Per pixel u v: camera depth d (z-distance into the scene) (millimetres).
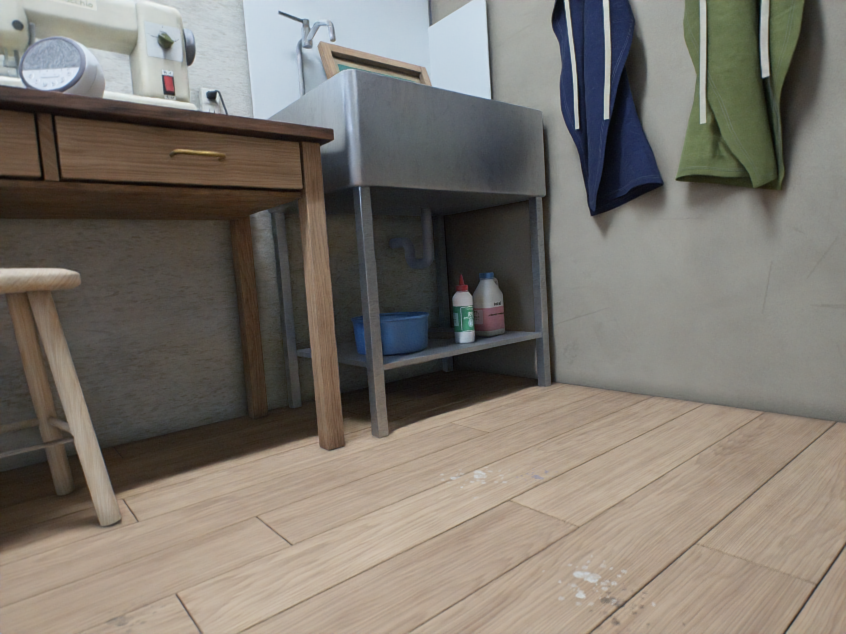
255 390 1539
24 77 881
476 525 813
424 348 1464
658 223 1430
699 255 1357
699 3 1194
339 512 890
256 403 1542
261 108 1581
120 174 929
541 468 1020
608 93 1378
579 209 1611
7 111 828
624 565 680
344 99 1202
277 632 597
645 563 681
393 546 767
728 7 1154
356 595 656
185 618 634
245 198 1127
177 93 1152
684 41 1330
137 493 1035
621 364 1559
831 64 1112
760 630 548
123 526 895
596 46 1395
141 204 1111
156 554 792
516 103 1749
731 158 1249
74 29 1050
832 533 721
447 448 1171
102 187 930
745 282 1282
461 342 1547
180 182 992
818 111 1138
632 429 1213
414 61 1946
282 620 618
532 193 1601
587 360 1646
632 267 1500
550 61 1633
